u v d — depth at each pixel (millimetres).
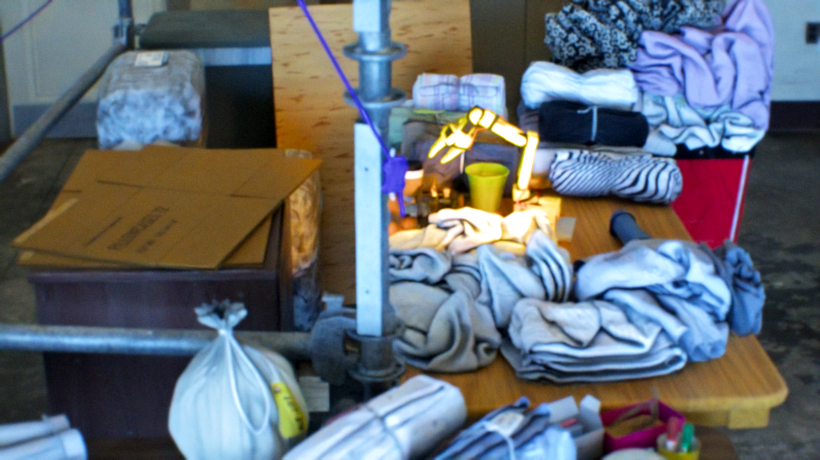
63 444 2437
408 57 4848
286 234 3540
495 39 6651
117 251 3084
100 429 3176
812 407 4228
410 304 2904
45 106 6634
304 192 4073
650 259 2951
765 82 4666
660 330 2838
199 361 2396
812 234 5597
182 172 3591
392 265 3093
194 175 3569
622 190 3716
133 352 2662
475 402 2693
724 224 4761
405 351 2858
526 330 2792
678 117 4647
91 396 3142
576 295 3027
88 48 6543
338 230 4873
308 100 4777
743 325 2983
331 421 2194
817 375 4430
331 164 4831
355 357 2663
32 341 2656
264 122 5266
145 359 3116
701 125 4638
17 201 5886
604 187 3727
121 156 3740
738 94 4594
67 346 2657
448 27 4871
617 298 2953
